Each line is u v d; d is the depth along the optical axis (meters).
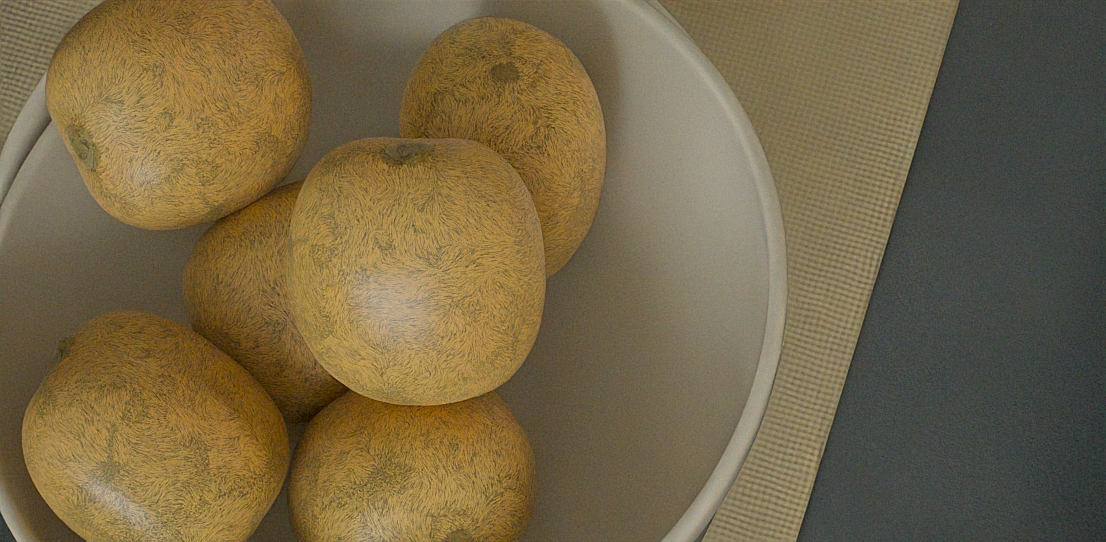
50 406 0.551
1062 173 0.699
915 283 0.688
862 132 0.703
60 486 0.551
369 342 0.547
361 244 0.541
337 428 0.569
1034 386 0.676
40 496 0.579
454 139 0.553
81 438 0.548
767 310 0.558
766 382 0.548
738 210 0.582
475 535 0.560
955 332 0.682
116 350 0.557
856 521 0.664
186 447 0.550
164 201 0.572
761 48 0.712
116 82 0.565
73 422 0.548
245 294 0.577
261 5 0.582
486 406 0.570
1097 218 0.694
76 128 0.569
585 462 0.597
